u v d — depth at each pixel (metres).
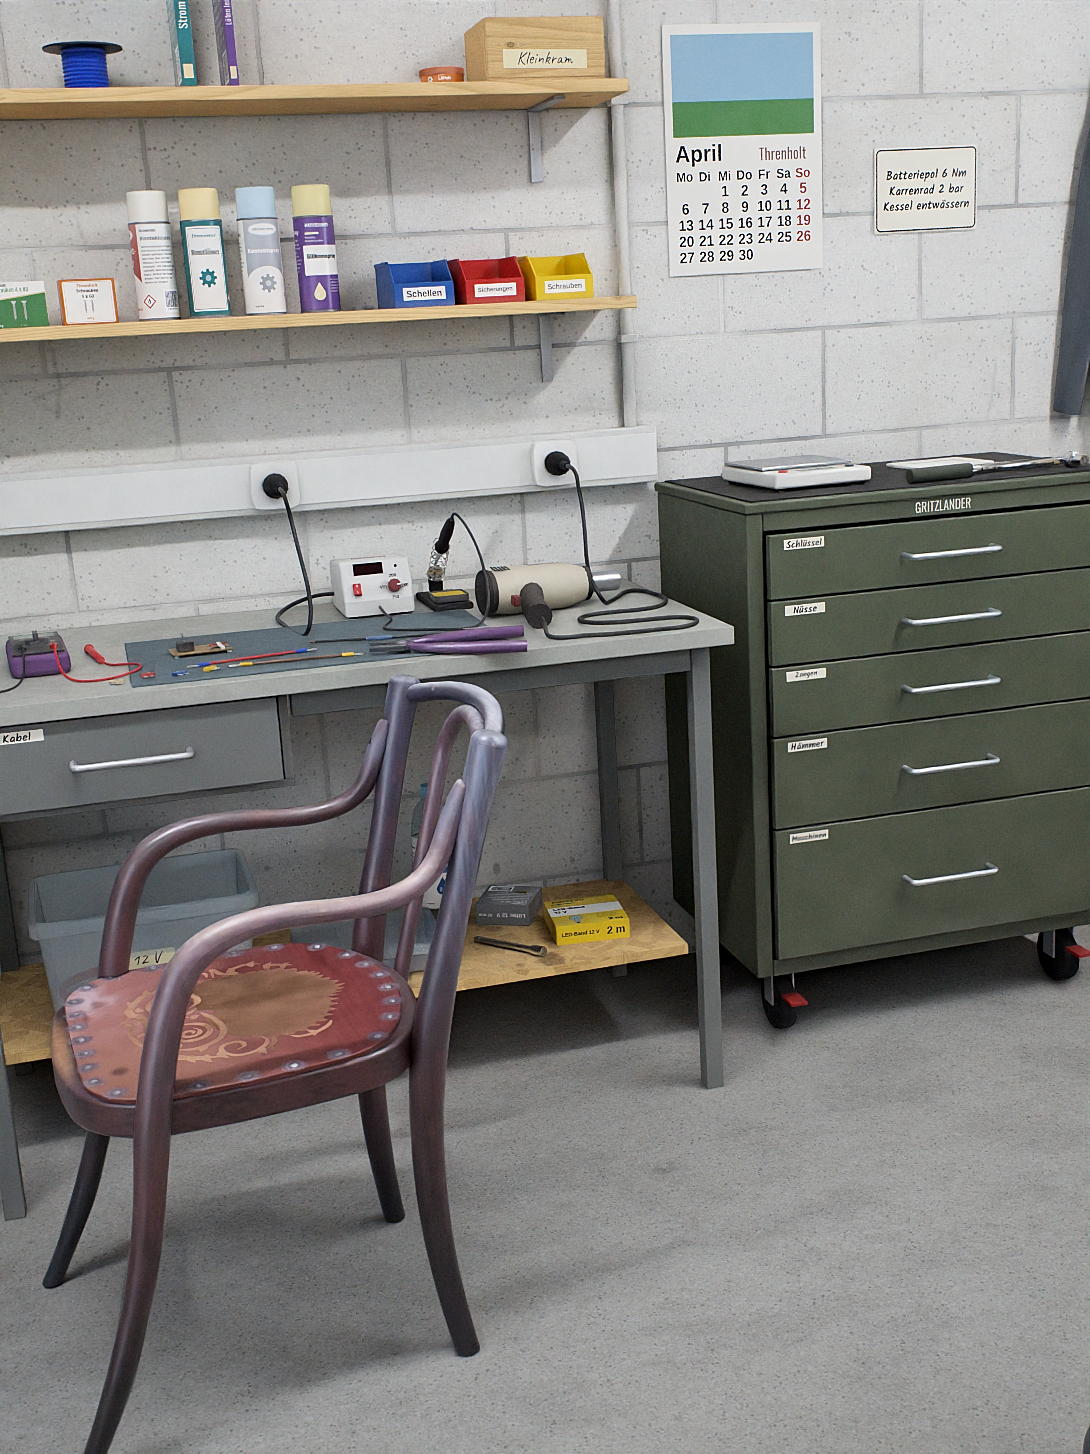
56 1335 2.176
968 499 2.751
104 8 2.654
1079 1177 2.414
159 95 2.519
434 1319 2.160
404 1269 2.276
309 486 2.864
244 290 2.704
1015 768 2.873
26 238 2.697
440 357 2.920
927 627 2.765
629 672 2.543
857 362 3.135
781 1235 2.306
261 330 2.827
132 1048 1.973
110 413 2.791
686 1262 2.254
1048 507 2.970
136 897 2.182
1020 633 2.816
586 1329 2.120
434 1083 1.995
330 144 2.791
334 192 2.810
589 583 2.758
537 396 2.982
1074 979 3.094
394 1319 2.165
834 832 2.804
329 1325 2.160
